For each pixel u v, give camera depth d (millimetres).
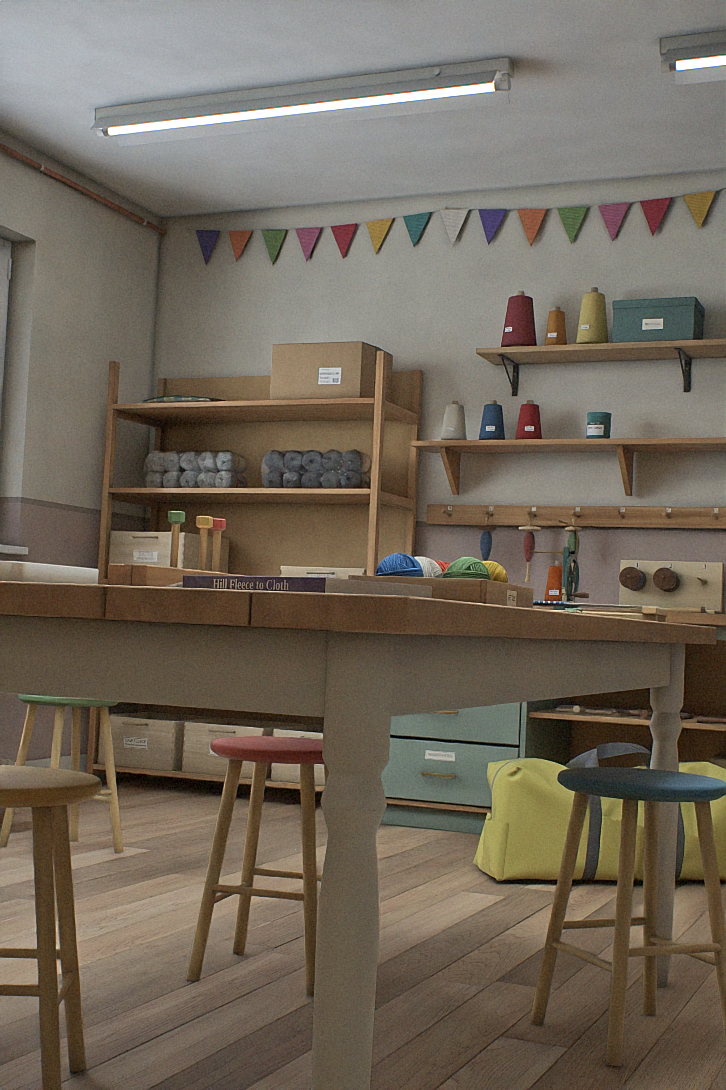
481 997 2715
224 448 6066
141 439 6194
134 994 2622
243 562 5992
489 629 1540
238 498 5803
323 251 5973
